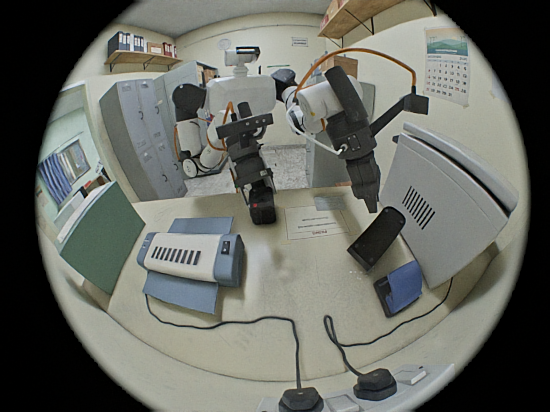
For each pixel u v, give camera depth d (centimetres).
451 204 18.1
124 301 19.7
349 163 25.9
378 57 72.4
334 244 38.6
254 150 38.5
